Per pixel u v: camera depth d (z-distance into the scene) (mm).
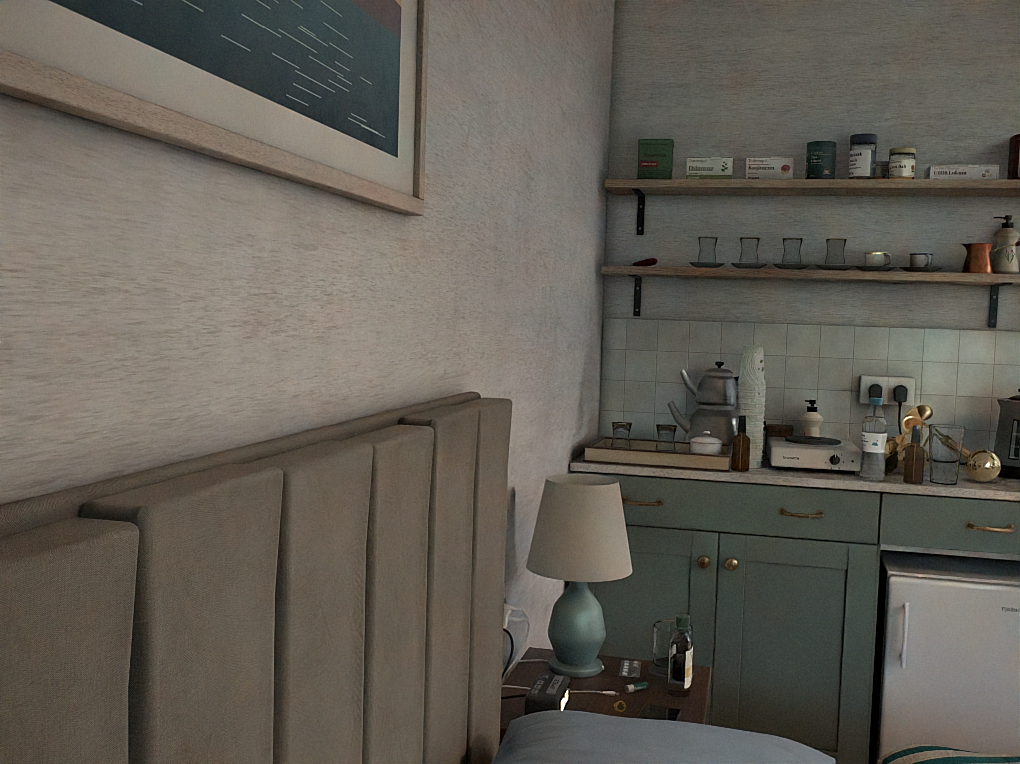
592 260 3035
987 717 2584
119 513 703
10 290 685
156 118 795
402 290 1436
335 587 1035
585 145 2826
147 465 850
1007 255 2915
